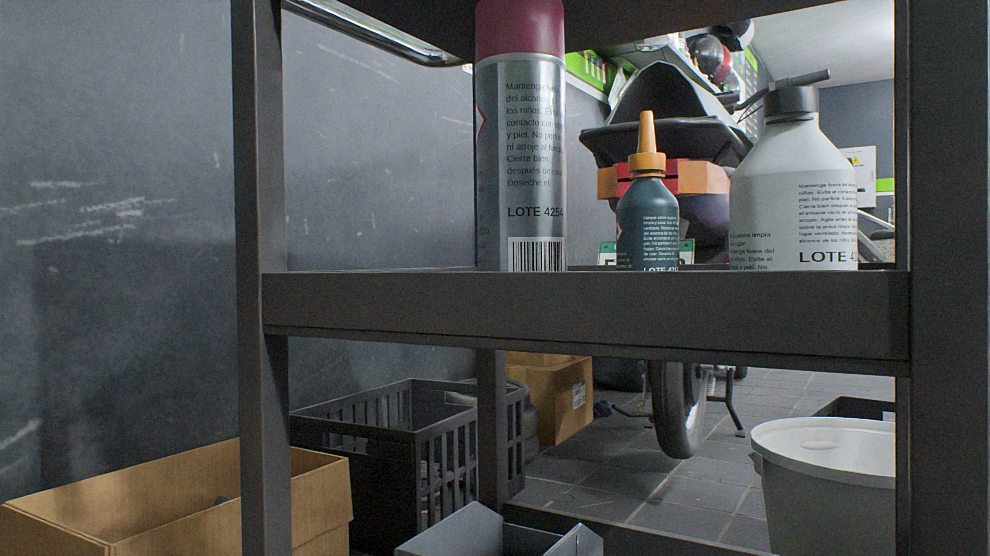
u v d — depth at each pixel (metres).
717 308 0.343
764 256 0.399
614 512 1.270
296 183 1.284
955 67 0.287
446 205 1.727
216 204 1.129
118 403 0.983
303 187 1.300
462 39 0.751
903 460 0.615
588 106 2.569
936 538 0.294
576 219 2.464
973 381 0.286
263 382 0.527
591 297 0.379
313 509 0.913
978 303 0.284
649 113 0.446
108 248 0.971
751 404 2.183
